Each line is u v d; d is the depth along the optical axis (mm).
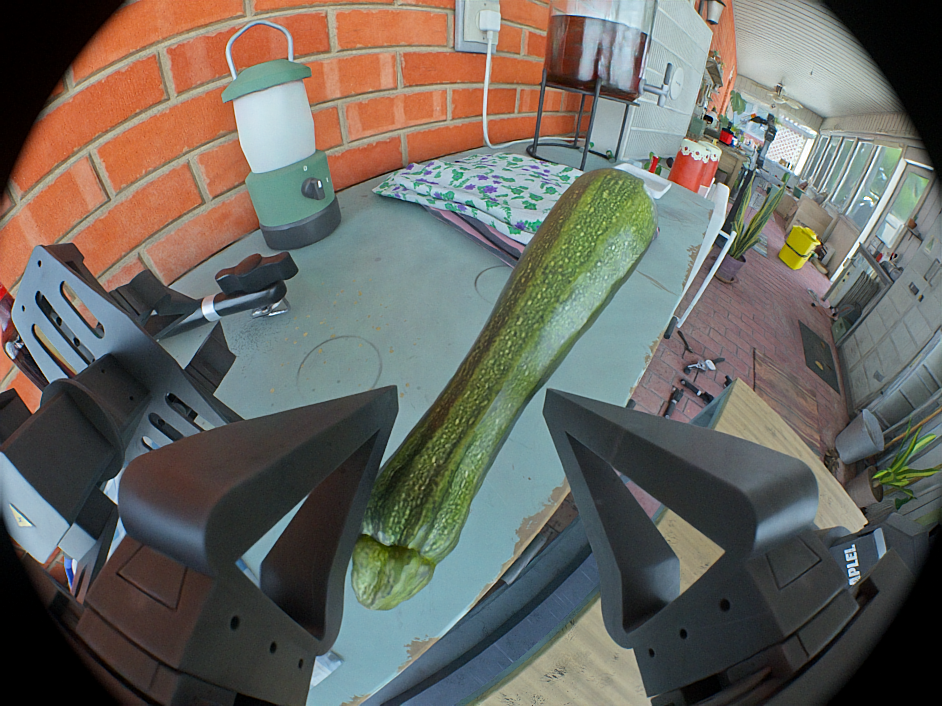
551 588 602
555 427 91
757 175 1637
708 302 1643
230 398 179
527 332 86
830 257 2350
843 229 2119
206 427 163
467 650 544
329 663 90
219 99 193
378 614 111
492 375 87
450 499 79
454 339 218
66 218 114
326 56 248
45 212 87
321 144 331
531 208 301
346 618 108
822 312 1792
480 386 87
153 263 237
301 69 172
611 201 85
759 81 3425
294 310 234
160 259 243
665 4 299
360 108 335
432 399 188
